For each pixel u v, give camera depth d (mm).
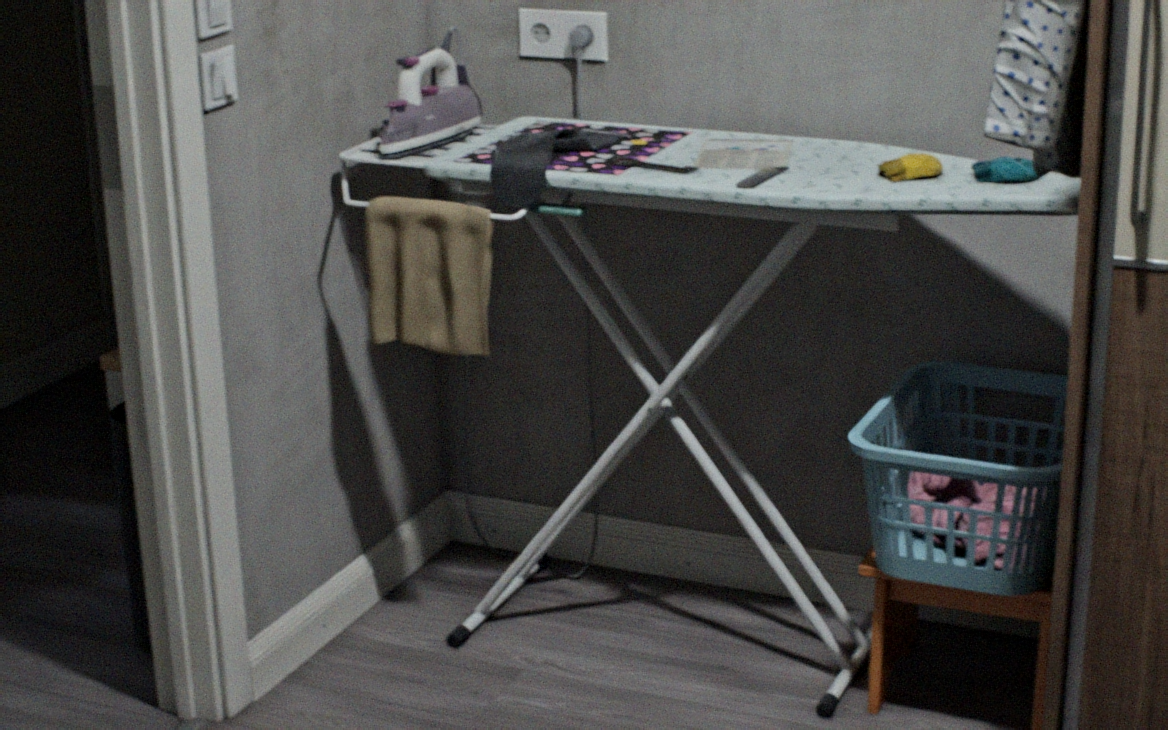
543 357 3719
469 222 3124
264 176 3172
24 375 4758
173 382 3048
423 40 3598
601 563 3796
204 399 3071
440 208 3139
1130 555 2753
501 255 3685
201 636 3196
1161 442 2682
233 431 3181
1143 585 2760
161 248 2974
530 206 3138
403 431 3714
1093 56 2508
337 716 3259
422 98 3342
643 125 3408
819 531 3597
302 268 3314
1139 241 2607
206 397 3075
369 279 3234
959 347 3371
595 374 3684
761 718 3225
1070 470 2702
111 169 2964
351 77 3382
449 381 3823
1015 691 3289
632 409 3676
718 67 3388
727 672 3378
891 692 3297
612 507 3763
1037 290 3282
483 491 3874
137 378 3076
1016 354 3333
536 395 3752
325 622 3500
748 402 3572
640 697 3301
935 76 3236
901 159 3013
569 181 3085
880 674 3211
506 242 3672
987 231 3285
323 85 3302
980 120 3229
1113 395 2690
